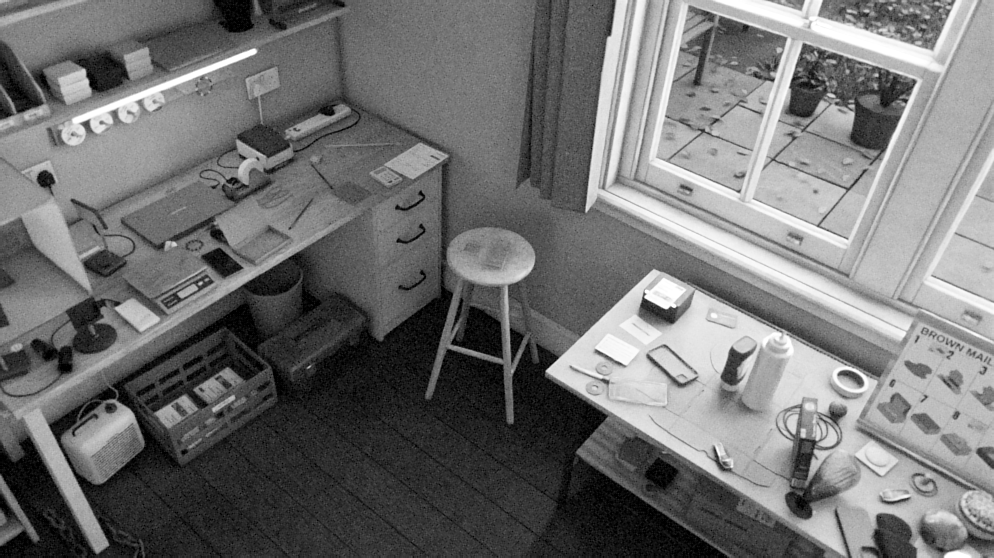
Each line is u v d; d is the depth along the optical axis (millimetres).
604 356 2284
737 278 2546
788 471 2008
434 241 3310
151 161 2795
